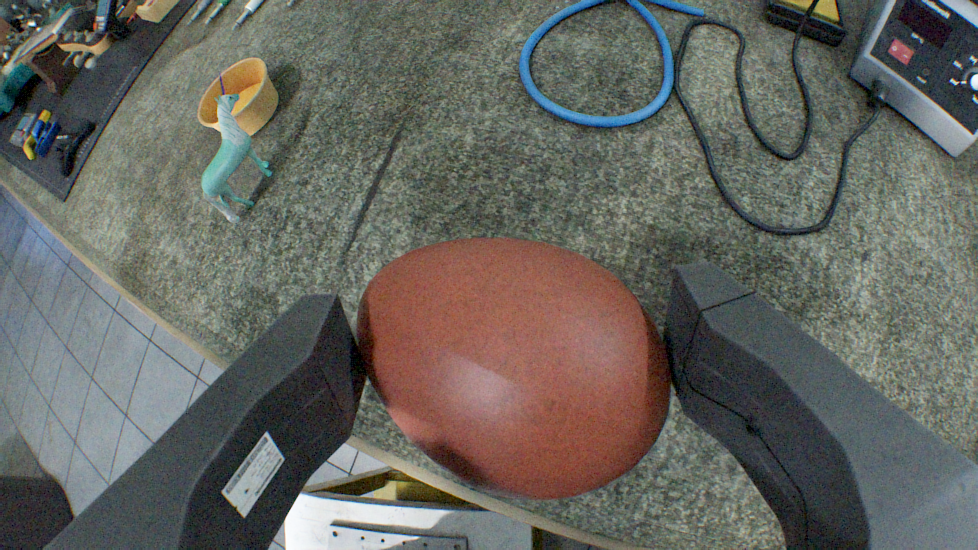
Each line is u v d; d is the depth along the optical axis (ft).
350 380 0.306
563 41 1.056
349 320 0.891
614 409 0.241
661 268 0.820
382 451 0.802
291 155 1.076
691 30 1.012
